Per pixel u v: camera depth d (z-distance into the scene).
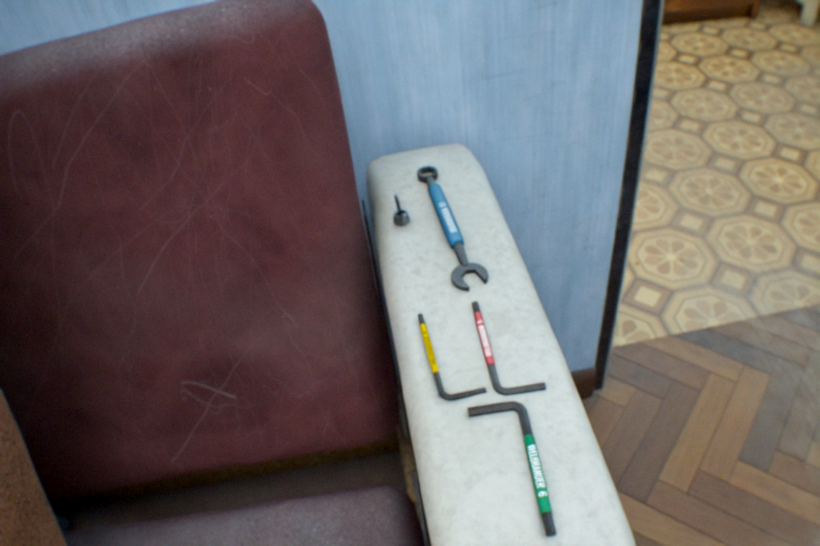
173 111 0.472
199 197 0.508
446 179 0.607
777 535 0.912
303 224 0.529
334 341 0.588
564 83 0.716
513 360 0.444
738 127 1.701
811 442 1.014
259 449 0.642
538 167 0.794
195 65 0.459
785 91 1.819
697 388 1.123
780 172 1.539
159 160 0.490
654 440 1.062
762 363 1.142
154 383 0.587
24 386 0.572
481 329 0.462
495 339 0.459
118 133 0.474
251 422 0.623
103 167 0.485
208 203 0.511
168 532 0.635
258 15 0.453
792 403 1.073
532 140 0.765
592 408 1.124
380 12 0.632
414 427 0.430
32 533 0.419
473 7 0.641
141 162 0.488
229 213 0.516
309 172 0.512
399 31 0.649
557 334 1.025
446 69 0.686
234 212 0.516
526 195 0.822
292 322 0.573
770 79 1.878
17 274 0.516
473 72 0.693
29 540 0.413
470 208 0.573
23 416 0.588
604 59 0.701
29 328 0.542
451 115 0.727
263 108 0.481
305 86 0.479
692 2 2.142
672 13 2.196
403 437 0.859
